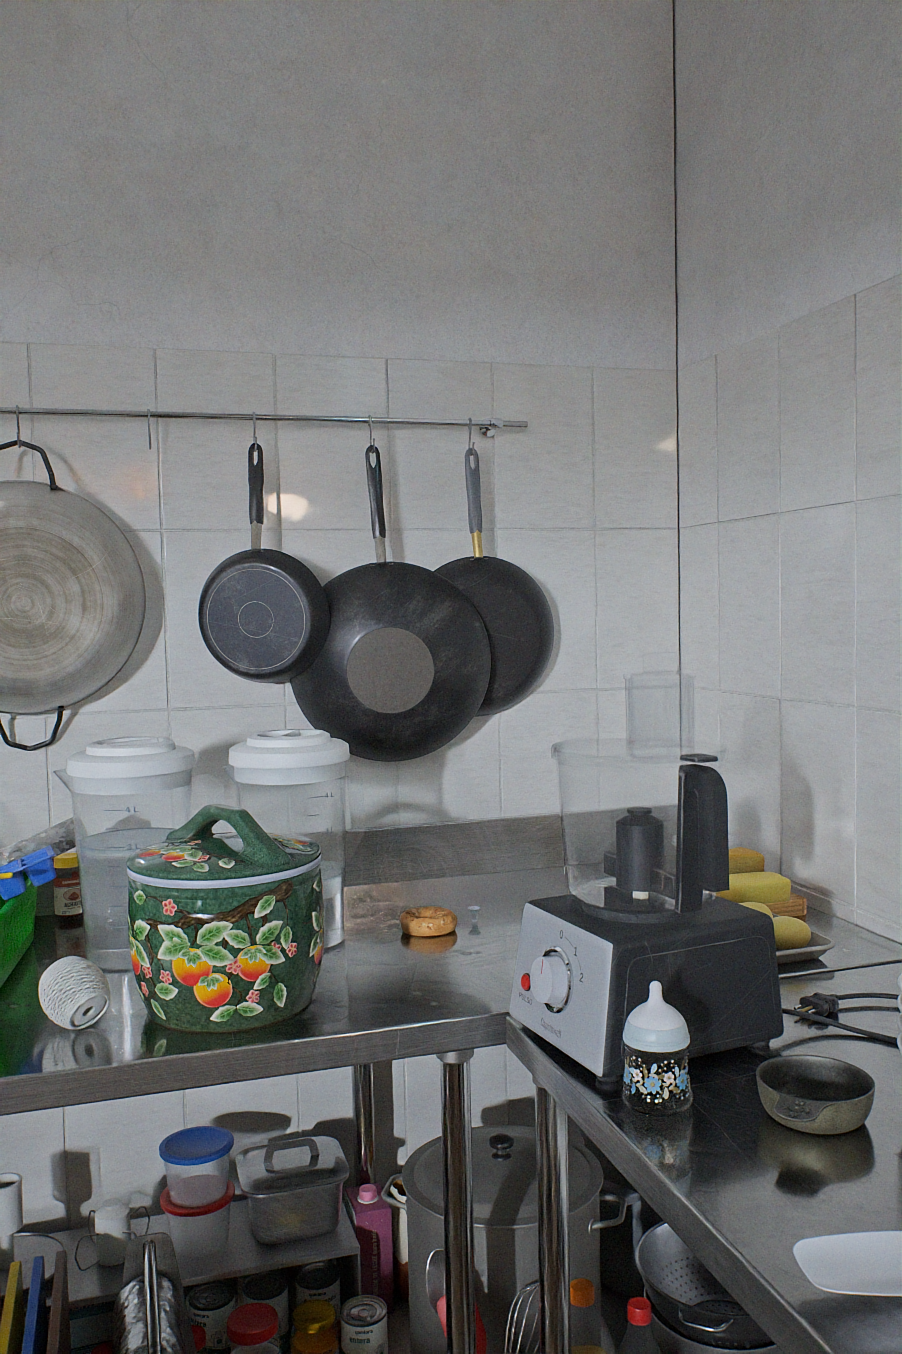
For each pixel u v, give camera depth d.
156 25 1.864
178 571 1.919
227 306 1.922
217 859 1.323
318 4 1.939
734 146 1.950
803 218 1.767
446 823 2.040
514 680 2.039
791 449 1.818
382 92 1.979
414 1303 1.681
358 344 1.991
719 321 2.021
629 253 2.131
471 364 2.050
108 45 1.845
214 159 1.903
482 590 1.987
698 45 2.052
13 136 1.811
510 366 2.071
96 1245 1.772
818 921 1.711
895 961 1.523
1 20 1.797
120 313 1.873
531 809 2.131
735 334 1.971
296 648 1.874
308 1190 1.791
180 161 1.887
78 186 1.843
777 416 1.852
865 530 1.647
